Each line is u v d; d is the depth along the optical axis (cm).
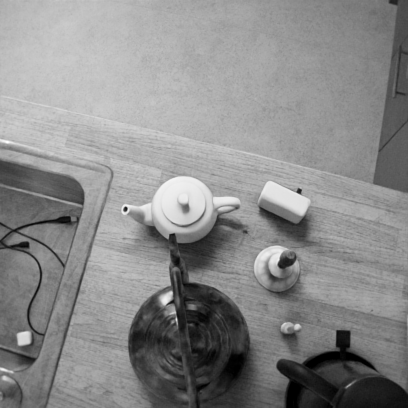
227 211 92.0
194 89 201.6
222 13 210.7
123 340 89.6
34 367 88.0
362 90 202.2
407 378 88.0
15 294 108.2
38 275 109.3
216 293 81.7
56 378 87.8
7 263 109.9
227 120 198.4
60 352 88.8
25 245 109.9
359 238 94.5
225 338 72.5
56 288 108.7
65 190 106.4
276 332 90.2
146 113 198.9
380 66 205.1
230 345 72.6
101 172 97.1
